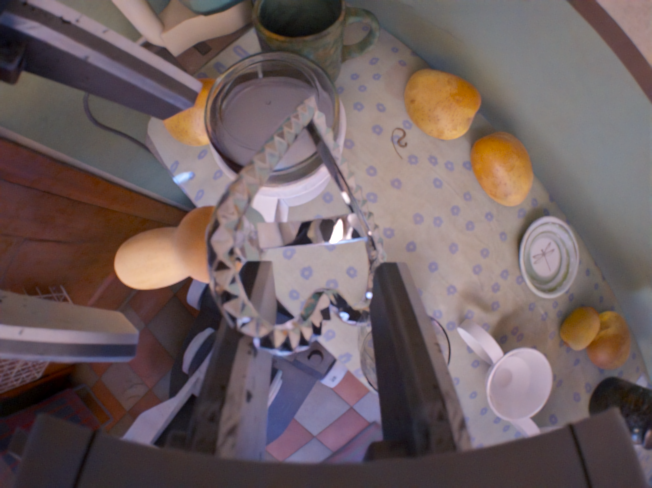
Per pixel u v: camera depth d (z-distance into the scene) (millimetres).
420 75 309
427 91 305
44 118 359
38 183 425
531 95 313
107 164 576
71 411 972
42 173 418
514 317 345
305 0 283
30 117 333
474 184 354
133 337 76
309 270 349
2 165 327
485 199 353
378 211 352
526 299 346
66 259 686
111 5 308
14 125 314
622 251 336
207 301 1005
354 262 349
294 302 350
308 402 1194
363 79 361
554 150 345
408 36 405
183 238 105
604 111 235
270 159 74
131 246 132
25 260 539
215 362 59
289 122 83
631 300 368
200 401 51
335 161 103
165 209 914
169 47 350
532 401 288
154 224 960
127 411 1187
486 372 342
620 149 247
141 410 1186
